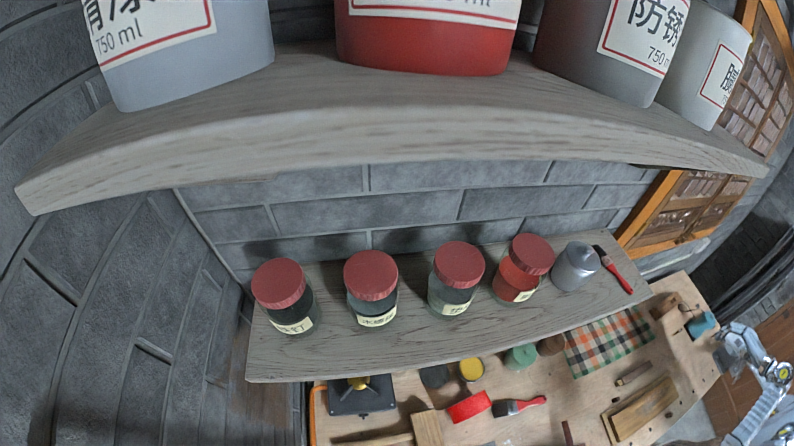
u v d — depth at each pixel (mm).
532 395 703
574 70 135
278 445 459
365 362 327
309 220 371
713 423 916
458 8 86
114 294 169
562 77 144
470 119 82
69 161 57
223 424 296
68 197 65
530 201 421
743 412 676
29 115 72
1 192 54
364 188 351
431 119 80
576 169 381
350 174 325
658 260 870
